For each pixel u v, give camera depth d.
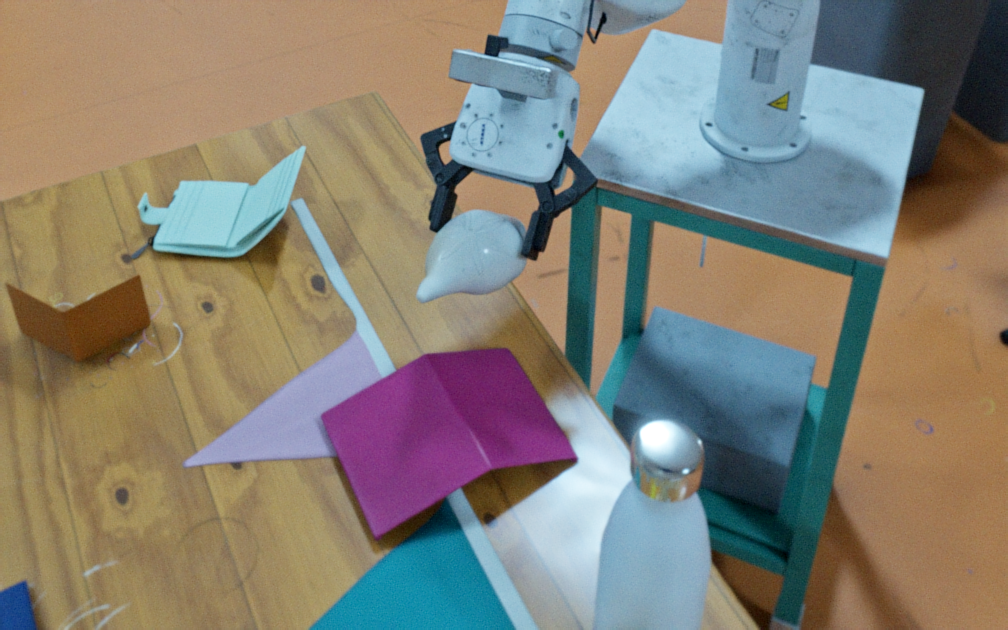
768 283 2.183
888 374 2.001
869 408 1.945
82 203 1.295
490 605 0.896
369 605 0.900
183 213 1.254
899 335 2.070
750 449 1.514
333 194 1.293
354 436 1.011
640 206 1.306
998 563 1.712
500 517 0.959
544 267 2.237
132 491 0.991
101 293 1.089
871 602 1.670
